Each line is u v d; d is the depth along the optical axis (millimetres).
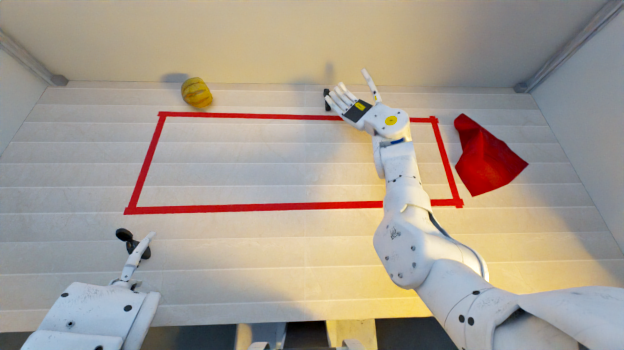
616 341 132
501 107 892
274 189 701
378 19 694
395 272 358
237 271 596
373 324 898
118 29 698
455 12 682
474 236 665
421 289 329
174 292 569
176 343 1146
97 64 799
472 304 258
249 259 610
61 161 710
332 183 718
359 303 577
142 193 677
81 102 812
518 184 746
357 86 907
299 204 683
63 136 749
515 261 639
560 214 707
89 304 267
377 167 580
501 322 220
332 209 681
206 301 564
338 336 873
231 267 600
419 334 1209
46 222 629
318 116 832
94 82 855
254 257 613
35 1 628
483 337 233
